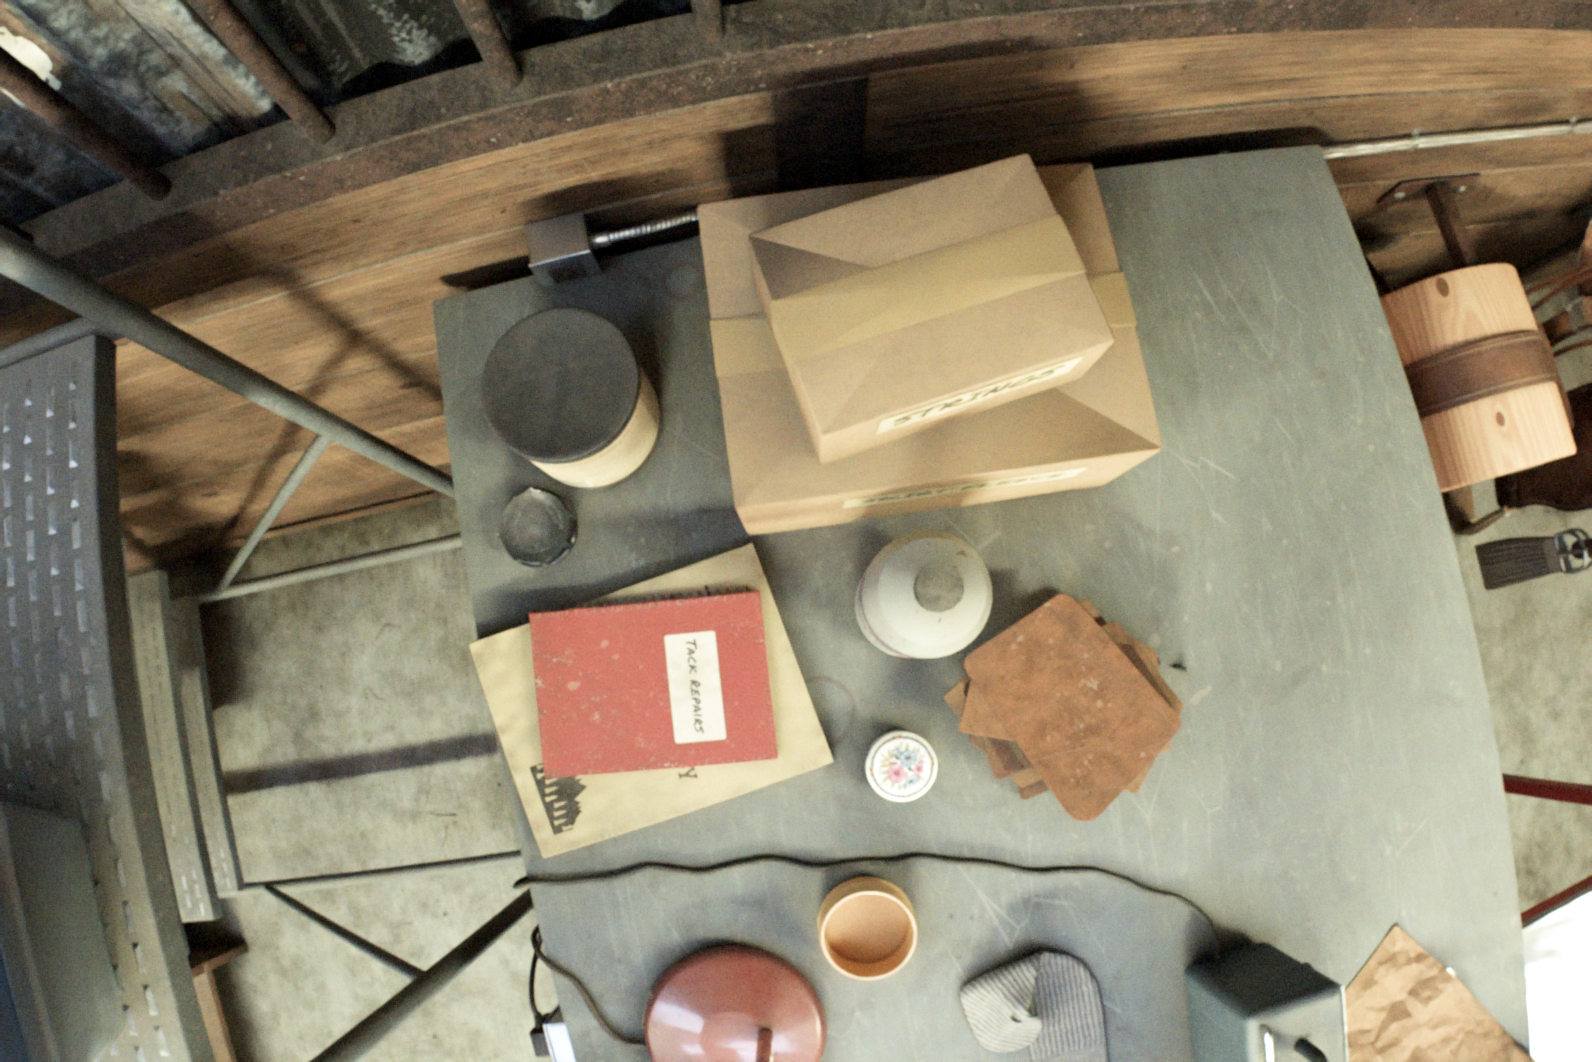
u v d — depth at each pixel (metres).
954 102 0.807
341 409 1.207
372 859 1.699
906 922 0.788
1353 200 1.209
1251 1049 0.635
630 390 0.738
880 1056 0.775
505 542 0.836
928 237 0.644
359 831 1.708
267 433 1.217
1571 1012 0.843
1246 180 0.927
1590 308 1.290
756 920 0.799
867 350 0.629
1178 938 0.793
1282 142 0.989
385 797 1.721
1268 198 0.924
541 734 0.800
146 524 1.481
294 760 1.731
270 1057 1.614
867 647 0.842
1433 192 1.170
